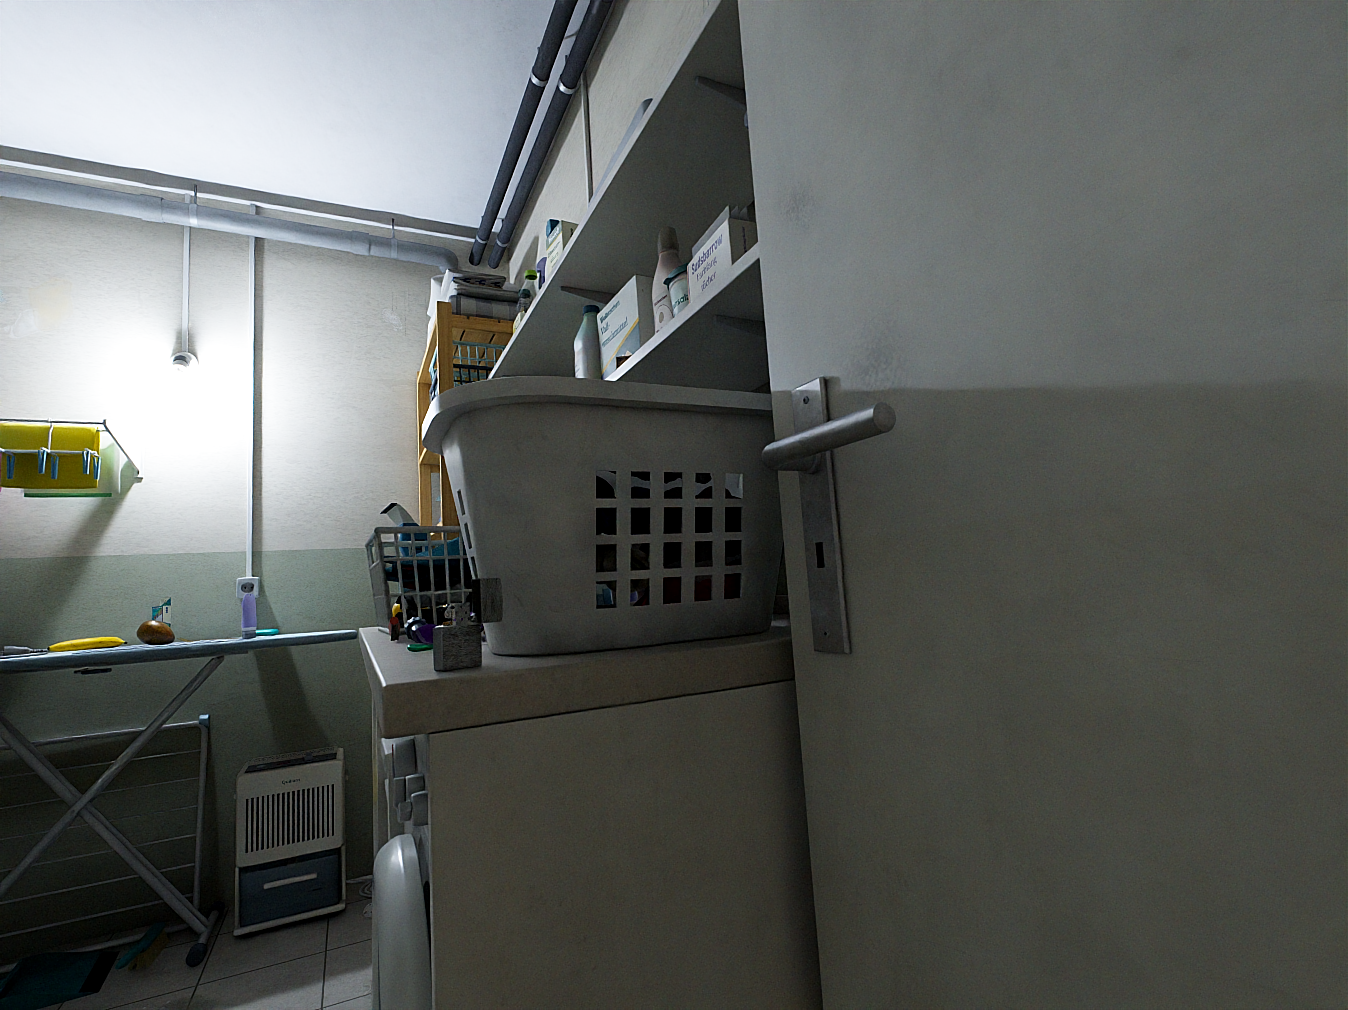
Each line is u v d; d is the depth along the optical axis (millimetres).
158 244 2350
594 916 503
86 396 2204
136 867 1909
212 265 2414
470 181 2442
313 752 2213
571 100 2074
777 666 603
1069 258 359
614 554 669
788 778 593
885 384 476
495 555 605
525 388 557
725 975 542
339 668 2420
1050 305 368
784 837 583
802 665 559
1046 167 370
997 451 397
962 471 419
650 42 1544
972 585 413
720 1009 536
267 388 2439
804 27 554
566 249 1268
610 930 507
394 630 968
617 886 513
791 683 607
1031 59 377
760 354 962
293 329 2503
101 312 2252
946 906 431
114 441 2021
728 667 581
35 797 2020
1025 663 382
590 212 1141
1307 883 273
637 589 703
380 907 657
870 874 490
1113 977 340
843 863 516
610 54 1778
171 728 2158
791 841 586
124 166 2240
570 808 506
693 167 1032
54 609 2097
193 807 2183
